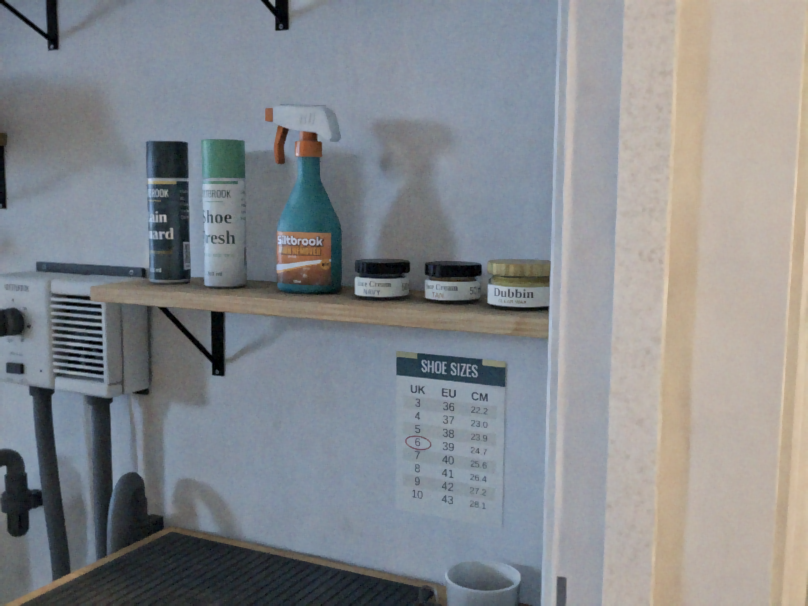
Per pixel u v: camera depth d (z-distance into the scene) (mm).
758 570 569
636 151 563
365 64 1140
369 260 1052
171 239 1180
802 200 539
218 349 1291
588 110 586
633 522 590
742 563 573
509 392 1101
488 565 1112
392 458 1185
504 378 1100
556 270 612
